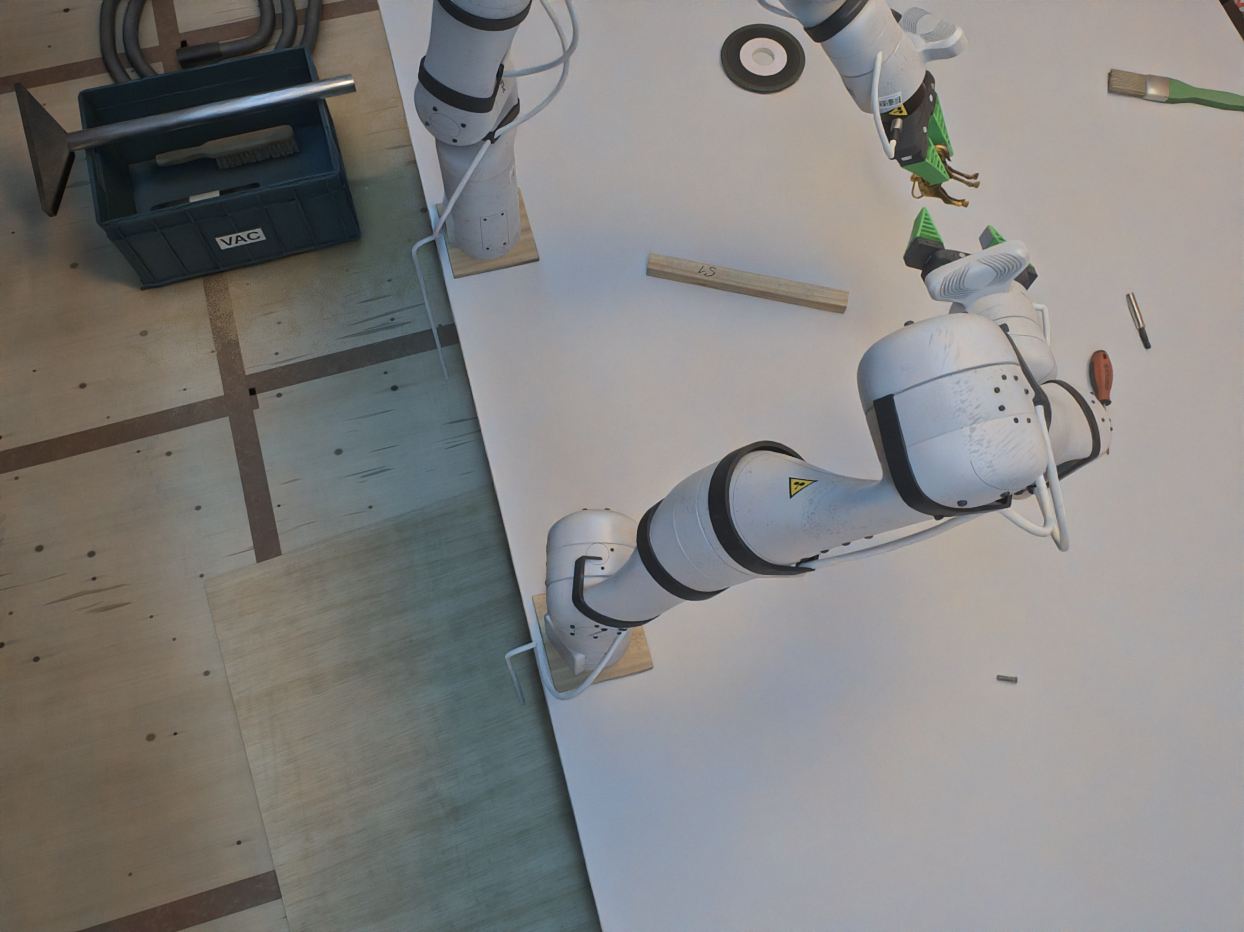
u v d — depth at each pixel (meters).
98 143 1.990
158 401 2.083
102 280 2.175
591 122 1.491
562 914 1.770
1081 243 1.445
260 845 1.796
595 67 1.526
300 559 1.974
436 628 1.936
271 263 2.202
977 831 1.165
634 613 0.875
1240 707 1.223
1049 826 1.169
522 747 1.865
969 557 1.278
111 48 2.353
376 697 1.888
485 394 1.335
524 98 1.502
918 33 1.038
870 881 1.143
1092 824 1.171
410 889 1.776
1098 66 1.557
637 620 0.899
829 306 1.381
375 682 1.897
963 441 0.566
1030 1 1.597
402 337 2.150
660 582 0.803
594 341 1.367
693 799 1.167
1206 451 1.339
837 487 0.666
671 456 1.313
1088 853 1.160
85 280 2.174
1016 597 1.262
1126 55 1.566
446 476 2.046
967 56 1.555
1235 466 1.333
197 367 2.112
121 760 1.838
